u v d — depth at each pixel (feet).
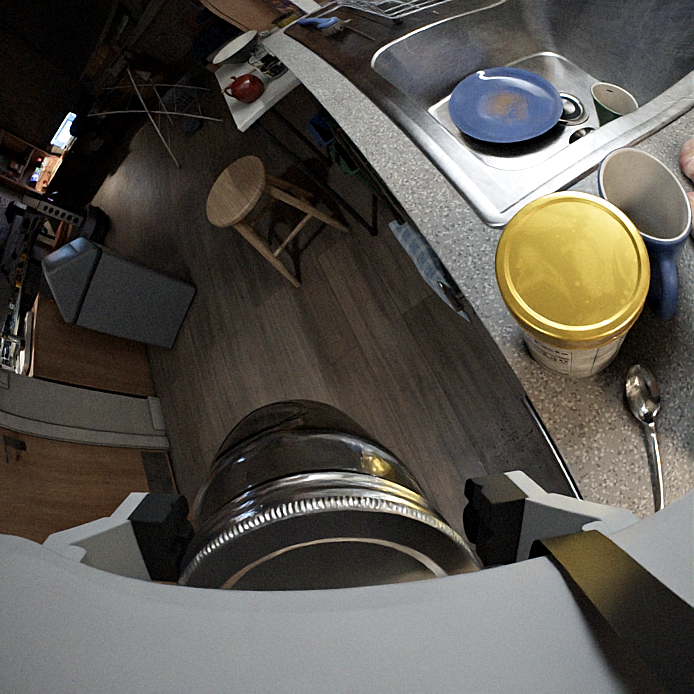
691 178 0.732
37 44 8.849
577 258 0.583
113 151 12.230
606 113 1.137
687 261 0.781
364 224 4.704
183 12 9.559
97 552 0.207
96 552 0.206
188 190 7.622
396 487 0.283
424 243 1.570
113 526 0.227
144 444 5.810
